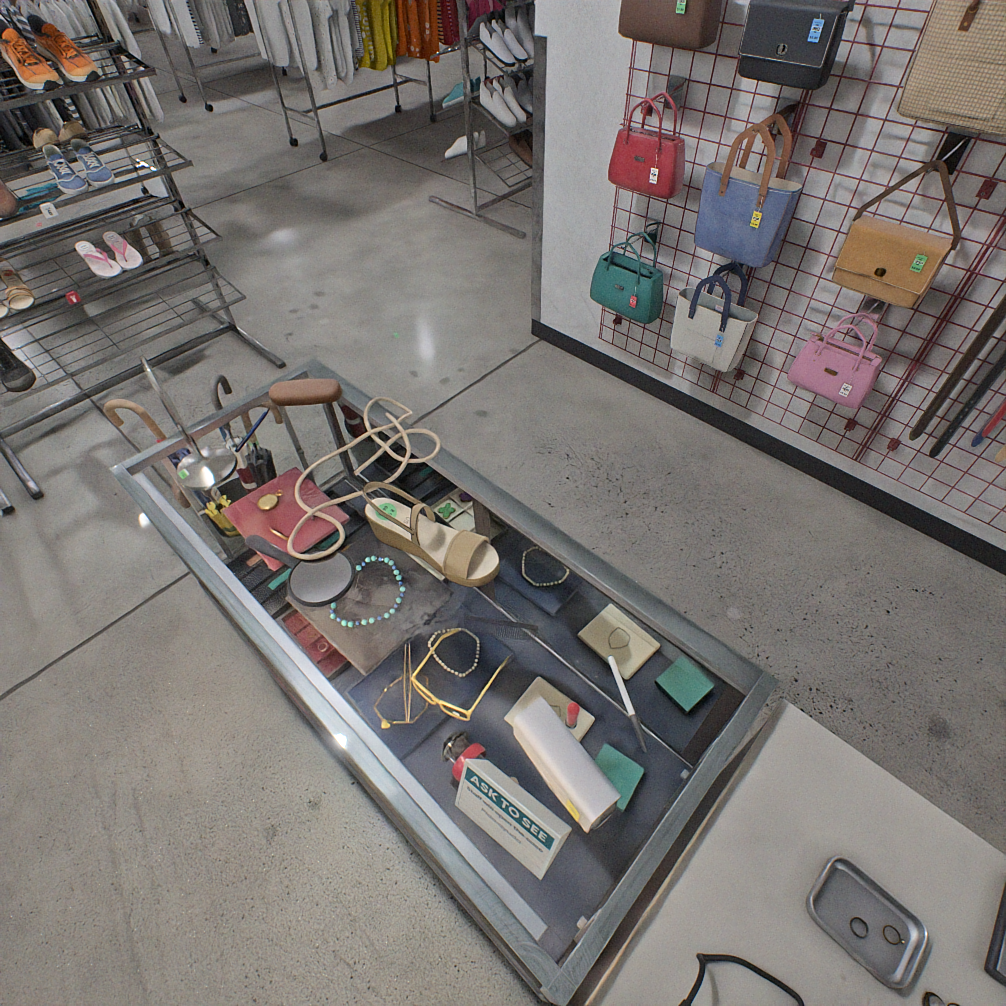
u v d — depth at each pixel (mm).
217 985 1397
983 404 1829
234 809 1649
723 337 2096
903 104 1400
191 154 5040
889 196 1691
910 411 1996
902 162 1625
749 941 712
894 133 1601
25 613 2083
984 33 1239
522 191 4367
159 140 2421
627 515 2312
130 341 3192
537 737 906
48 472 2545
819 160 1761
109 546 2272
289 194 4433
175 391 2895
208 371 2996
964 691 1820
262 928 1468
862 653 1910
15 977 1416
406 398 2817
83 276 3679
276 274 3636
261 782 1694
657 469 2471
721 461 2493
